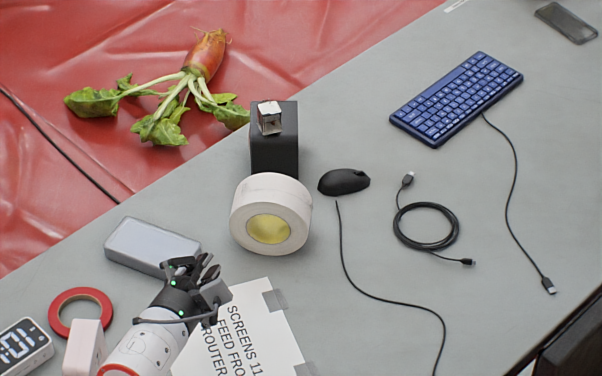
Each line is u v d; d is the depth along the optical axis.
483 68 2.356
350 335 1.881
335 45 3.625
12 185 3.174
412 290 1.950
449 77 2.334
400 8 3.771
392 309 1.920
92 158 3.252
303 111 2.286
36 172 3.211
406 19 3.727
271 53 3.596
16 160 3.248
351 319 1.905
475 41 2.452
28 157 3.256
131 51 3.609
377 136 2.232
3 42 3.654
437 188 2.128
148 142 3.299
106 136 3.319
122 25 3.710
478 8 2.541
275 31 3.679
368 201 2.104
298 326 1.895
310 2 3.795
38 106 3.419
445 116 2.253
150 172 3.209
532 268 1.983
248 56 3.586
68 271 1.982
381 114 2.279
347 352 1.855
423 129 2.219
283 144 2.051
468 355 1.848
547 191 2.121
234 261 1.999
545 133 2.238
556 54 2.422
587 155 2.192
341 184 2.102
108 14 3.756
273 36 3.660
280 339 1.874
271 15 3.743
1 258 2.975
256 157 2.073
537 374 1.067
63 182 3.182
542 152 2.198
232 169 2.166
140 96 3.448
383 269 1.984
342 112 2.283
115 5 3.792
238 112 3.217
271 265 1.992
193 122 3.361
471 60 2.375
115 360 1.482
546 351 1.049
